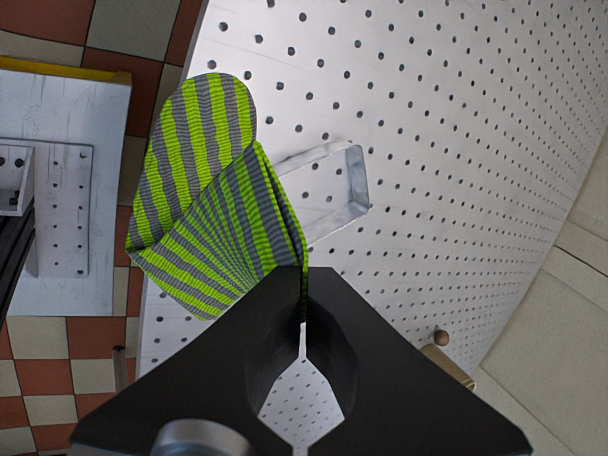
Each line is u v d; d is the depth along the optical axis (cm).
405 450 5.1
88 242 43.4
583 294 66.5
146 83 76.4
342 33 22.2
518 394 77.5
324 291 10.4
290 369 38.5
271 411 41.3
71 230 40.7
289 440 48.0
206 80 19.5
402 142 29.8
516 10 28.5
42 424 107.1
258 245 13.1
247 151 12.4
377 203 32.0
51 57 62.2
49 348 95.5
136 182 87.1
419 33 25.0
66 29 60.9
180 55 76.9
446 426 5.6
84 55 65.8
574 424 63.4
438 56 27.0
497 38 29.1
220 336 8.2
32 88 31.4
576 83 40.6
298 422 46.2
